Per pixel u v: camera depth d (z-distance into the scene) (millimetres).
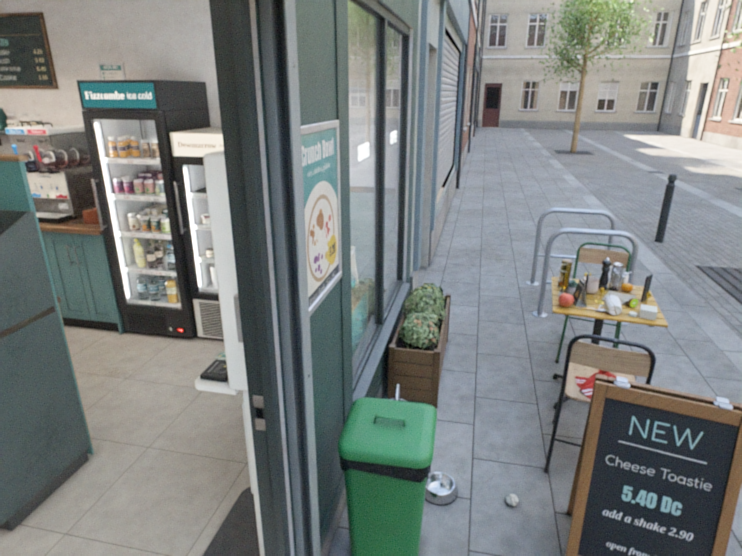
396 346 3181
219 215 1504
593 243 3732
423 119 3881
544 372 3564
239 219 1250
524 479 2573
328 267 1793
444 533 2253
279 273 1332
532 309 4603
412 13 3228
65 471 2522
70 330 4123
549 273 5528
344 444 1812
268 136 1207
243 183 1214
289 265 1345
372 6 2234
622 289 3121
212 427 2951
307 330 1420
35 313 2263
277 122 1193
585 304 2907
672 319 4421
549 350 3870
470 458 2719
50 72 4097
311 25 1445
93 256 3851
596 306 2898
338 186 1816
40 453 2349
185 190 3570
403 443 1814
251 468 1922
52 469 2427
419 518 1887
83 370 3537
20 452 2241
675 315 4502
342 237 1944
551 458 2723
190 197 3632
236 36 1082
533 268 5153
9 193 2189
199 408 3126
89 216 3870
